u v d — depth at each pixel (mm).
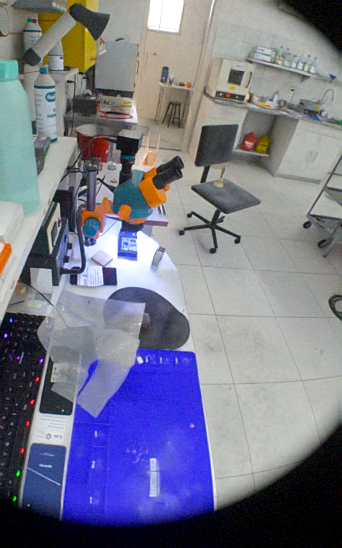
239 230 2419
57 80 942
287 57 2837
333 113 3328
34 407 501
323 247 2345
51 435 487
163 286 828
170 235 2260
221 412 1193
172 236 2252
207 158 1963
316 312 1722
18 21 853
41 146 643
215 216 2165
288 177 3541
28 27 828
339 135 3032
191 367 627
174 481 435
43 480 415
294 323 1640
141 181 755
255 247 2241
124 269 870
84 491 405
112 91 2835
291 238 2404
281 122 3338
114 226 1051
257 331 1577
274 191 3170
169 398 567
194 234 2304
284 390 1285
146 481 434
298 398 1248
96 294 780
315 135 3051
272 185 3305
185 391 580
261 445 1068
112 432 502
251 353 1456
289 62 2954
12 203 417
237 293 1811
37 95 637
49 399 535
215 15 2683
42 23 1094
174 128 4838
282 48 2850
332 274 2053
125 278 840
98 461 457
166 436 502
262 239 2345
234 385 1305
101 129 1703
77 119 1929
